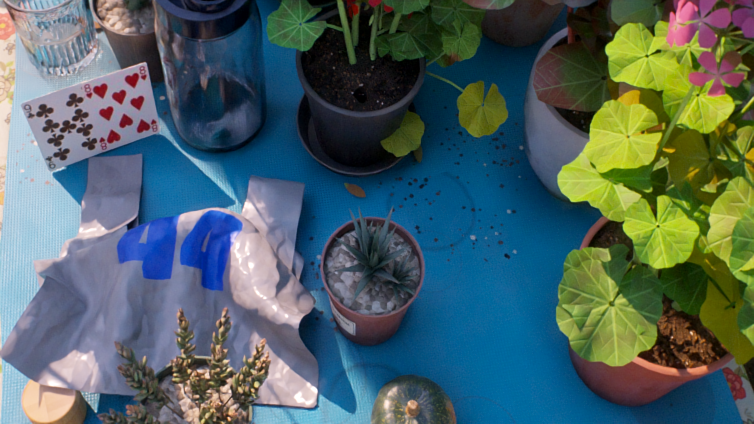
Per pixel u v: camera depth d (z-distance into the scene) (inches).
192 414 27.00
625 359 21.51
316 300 32.48
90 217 33.27
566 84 29.56
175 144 35.50
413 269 29.99
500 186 35.34
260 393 30.48
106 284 30.64
